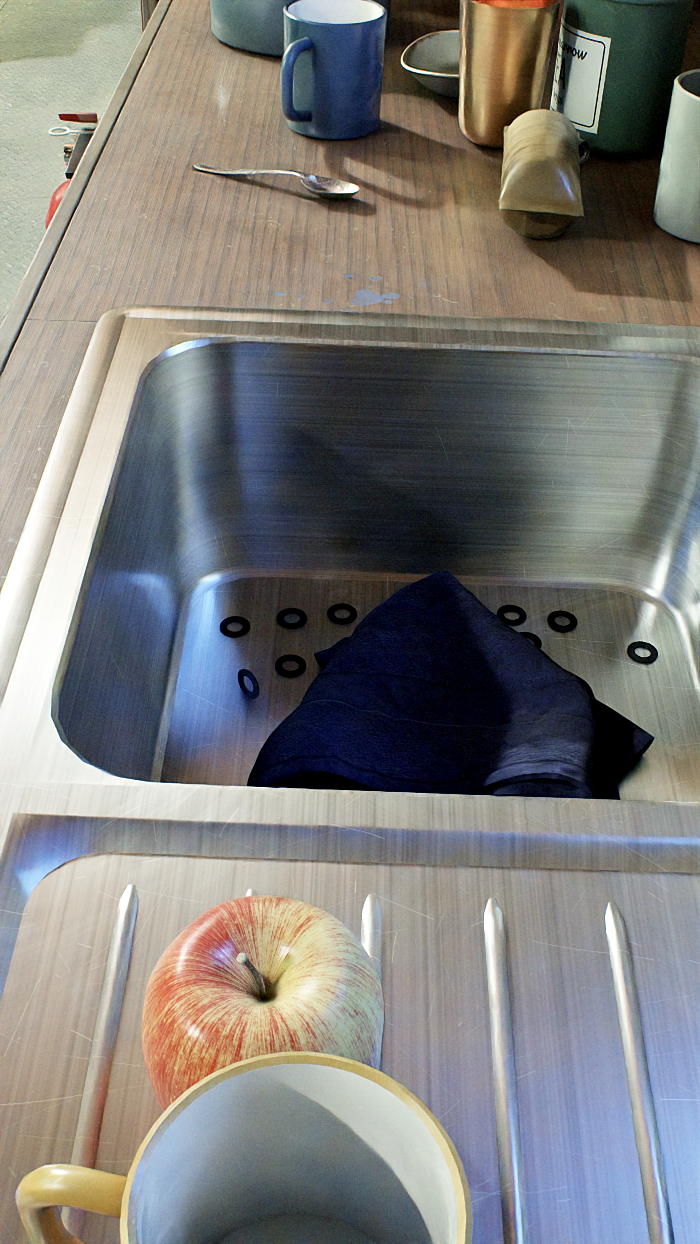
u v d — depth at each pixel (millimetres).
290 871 478
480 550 858
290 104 971
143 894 469
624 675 804
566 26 972
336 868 480
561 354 768
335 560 865
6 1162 390
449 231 894
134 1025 428
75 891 469
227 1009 359
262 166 973
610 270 856
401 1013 434
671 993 443
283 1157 350
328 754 702
